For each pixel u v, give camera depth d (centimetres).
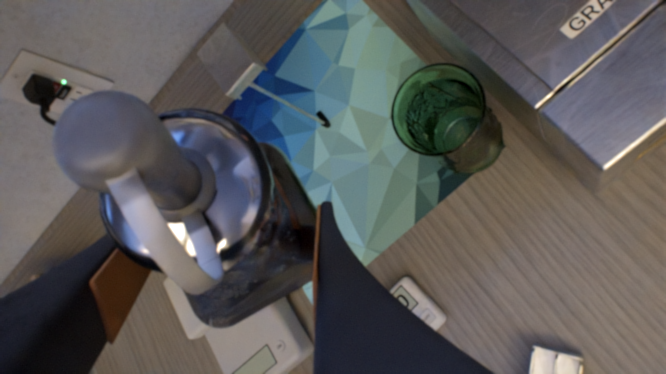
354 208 57.5
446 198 52.1
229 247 8.3
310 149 62.0
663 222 42.0
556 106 32.6
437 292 51.1
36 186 65.0
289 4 62.9
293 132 63.8
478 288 49.0
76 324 9.7
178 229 8.2
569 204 46.0
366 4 61.1
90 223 74.8
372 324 8.6
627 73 30.8
